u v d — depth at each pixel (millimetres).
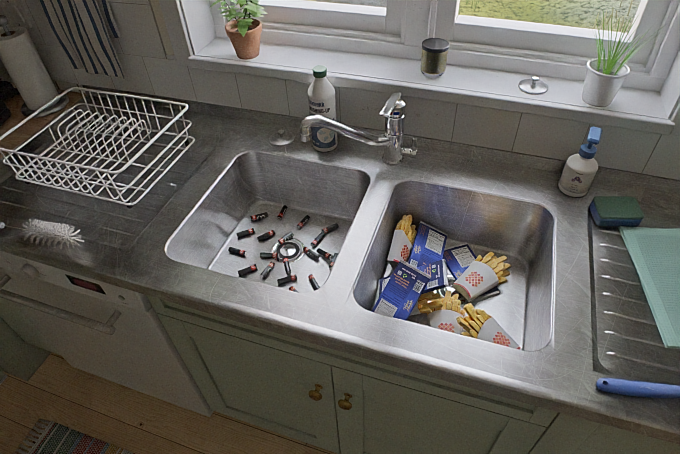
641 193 1077
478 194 1105
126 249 1005
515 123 1091
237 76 1257
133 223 1071
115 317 1130
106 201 1129
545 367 779
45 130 1357
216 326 1049
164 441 1588
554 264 937
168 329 1153
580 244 971
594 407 726
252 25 1234
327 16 1227
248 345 1063
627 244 965
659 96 1041
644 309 860
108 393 1718
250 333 1017
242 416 1448
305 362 1027
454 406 947
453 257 1171
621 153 1054
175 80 1338
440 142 1190
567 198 1073
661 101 1026
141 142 1300
